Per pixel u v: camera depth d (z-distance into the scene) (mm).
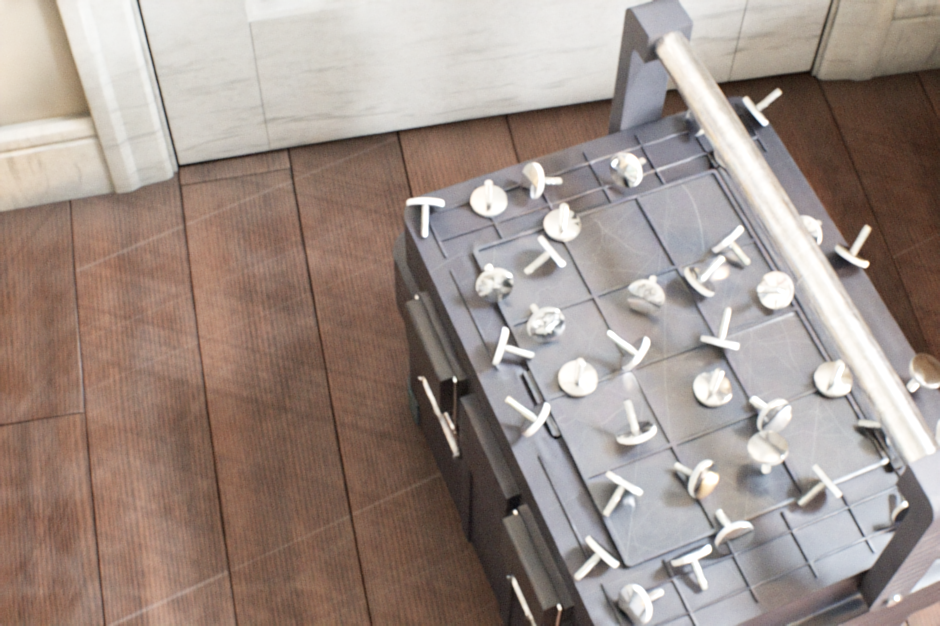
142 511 1471
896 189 1684
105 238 1641
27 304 1596
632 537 1094
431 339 1224
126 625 1408
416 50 1597
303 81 1603
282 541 1456
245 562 1444
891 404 996
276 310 1594
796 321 1191
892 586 1073
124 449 1506
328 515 1471
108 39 1465
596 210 1243
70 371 1553
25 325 1582
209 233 1645
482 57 1628
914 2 1668
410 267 1292
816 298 1045
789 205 1081
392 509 1475
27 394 1538
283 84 1601
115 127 1576
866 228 1204
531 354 1164
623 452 1130
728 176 1270
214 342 1573
